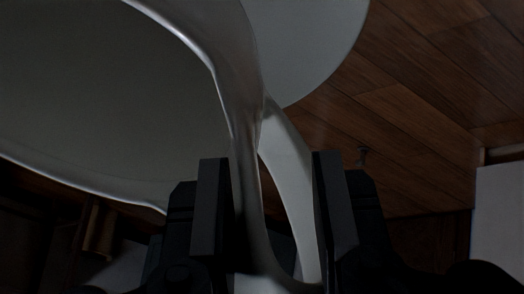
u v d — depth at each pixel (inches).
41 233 156.55
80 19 9.41
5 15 8.76
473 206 113.76
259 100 7.18
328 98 84.09
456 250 113.83
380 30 67.58
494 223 83.43
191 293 4.61
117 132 8.48
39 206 157.00
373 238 5.28
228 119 6.37
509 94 75.34
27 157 7.43
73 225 147.31
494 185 85.52
